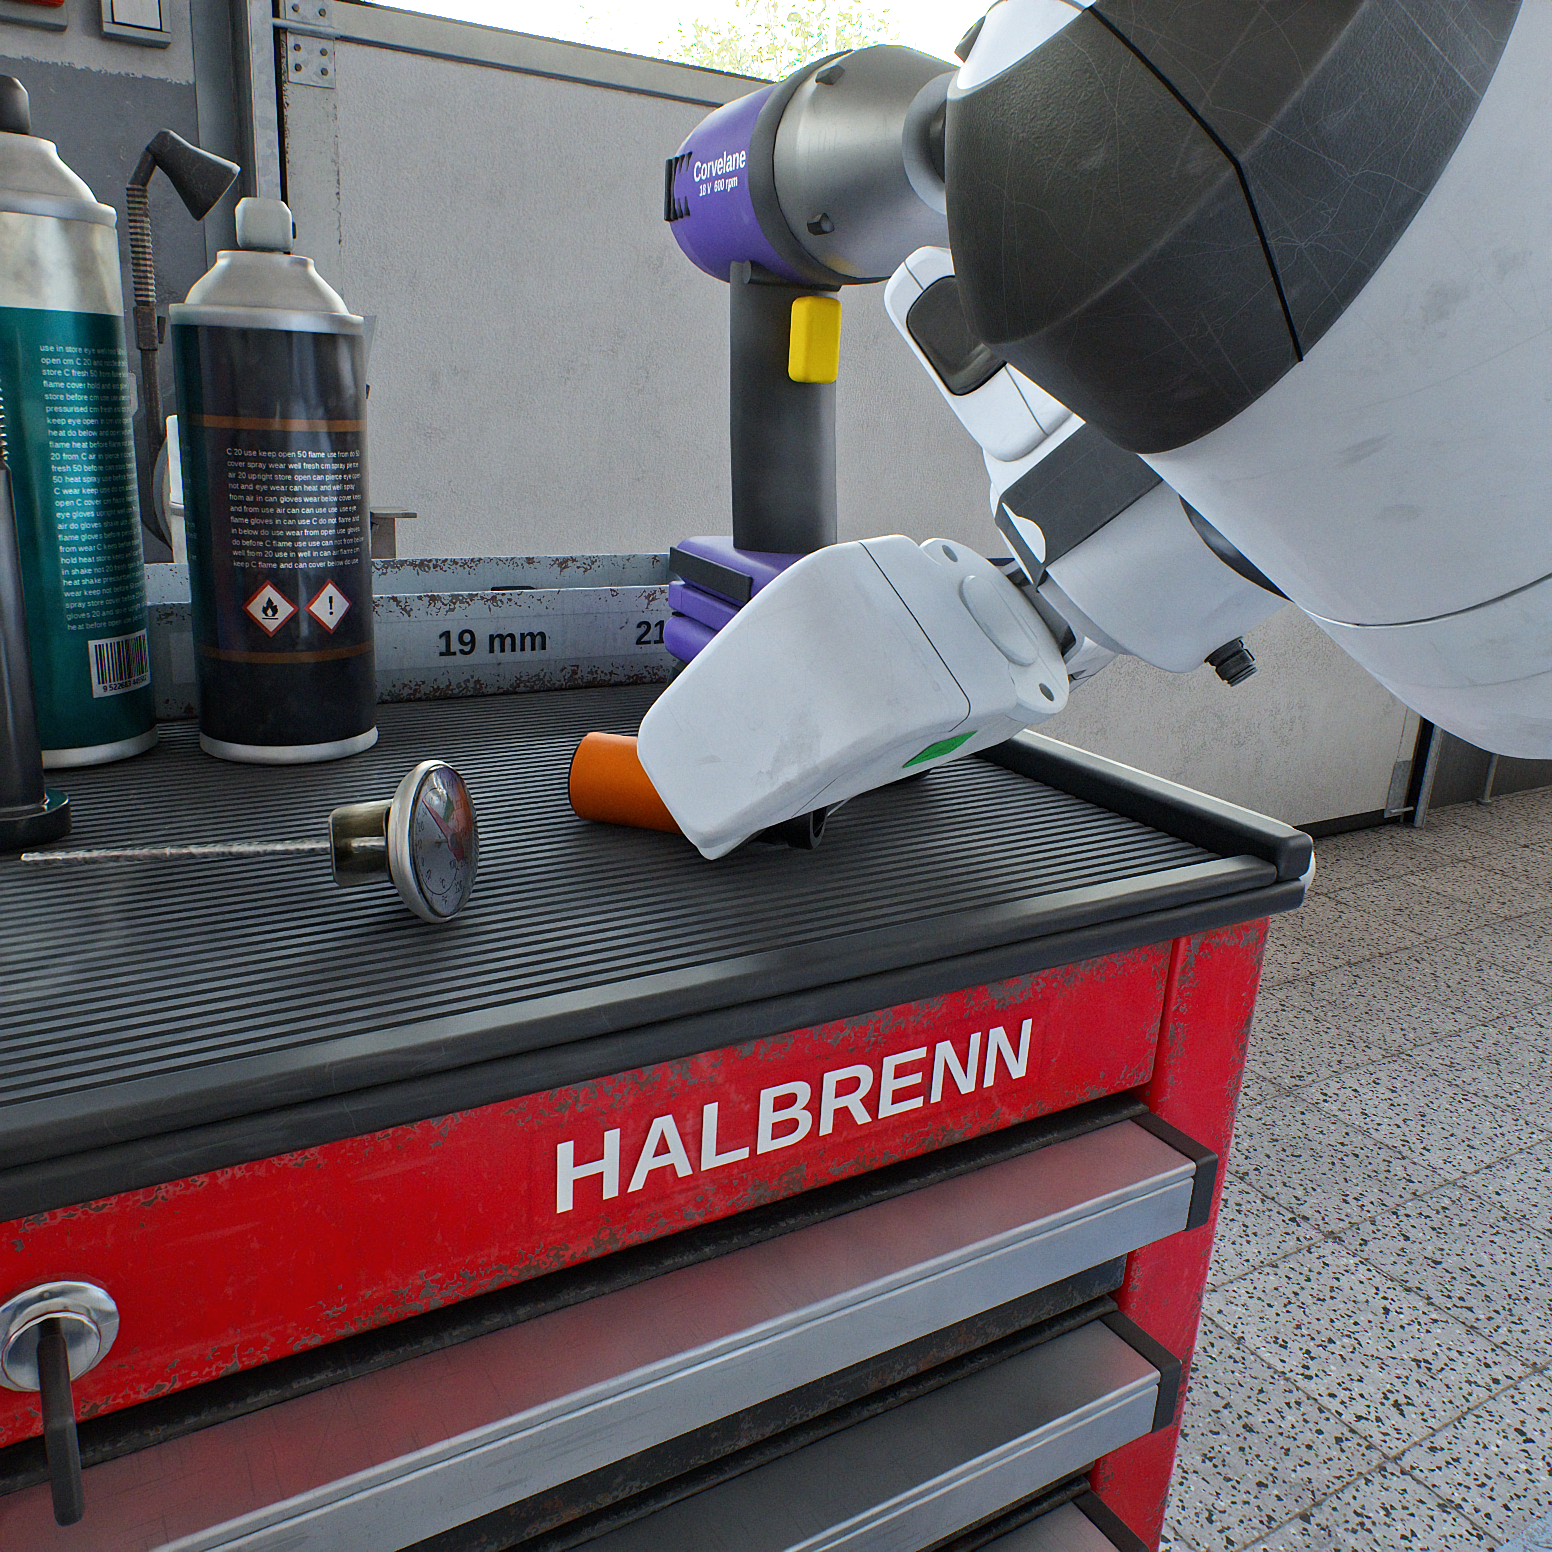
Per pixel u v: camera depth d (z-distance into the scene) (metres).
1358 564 0.214
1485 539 0.200
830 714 0.304
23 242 0.424
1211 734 3.261
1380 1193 1.997
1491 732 0.239
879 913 0.389
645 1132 0.336
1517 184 0.170
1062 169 0.181
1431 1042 2.491
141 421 1.507
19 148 0.430
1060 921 0.386
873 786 0.395
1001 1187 0.393
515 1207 0.321
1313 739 3.485
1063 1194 0.392
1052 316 0.192
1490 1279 1.811
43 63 1.734
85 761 0.476
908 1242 0.365
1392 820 3.795
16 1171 0.252
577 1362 0.314
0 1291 0.262
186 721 0.551
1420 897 3.244
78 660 0.466
